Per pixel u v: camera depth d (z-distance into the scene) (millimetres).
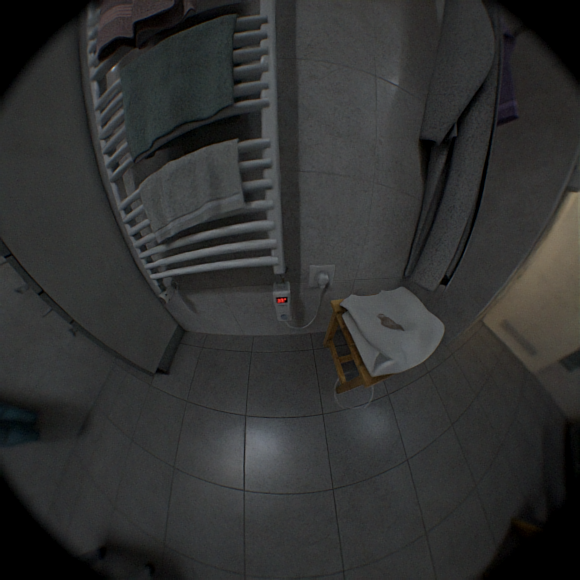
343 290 471
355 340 277
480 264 235
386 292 420
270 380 448
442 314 490
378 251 371
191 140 126
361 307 358
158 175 110
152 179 109
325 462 176
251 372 471
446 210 160
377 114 106
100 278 135
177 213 168
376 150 175
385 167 202
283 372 479
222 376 438
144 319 326
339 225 318
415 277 296
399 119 99
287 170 223
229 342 586
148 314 354
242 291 440
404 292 357
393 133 132
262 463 173
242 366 490
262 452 207
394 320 304
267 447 225
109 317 161
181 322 555
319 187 253
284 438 257
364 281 450
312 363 510
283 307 369
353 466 147
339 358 439
